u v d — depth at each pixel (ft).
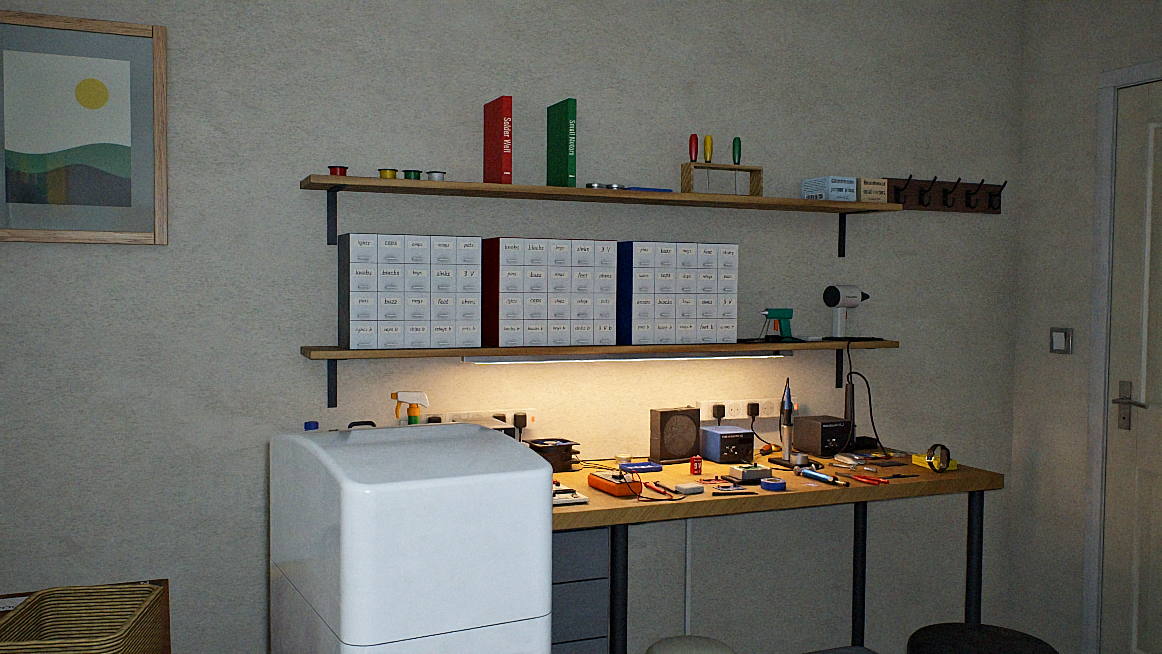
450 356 8.302
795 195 10.296
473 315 8.364
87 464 7.837
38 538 7.726
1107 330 10.430
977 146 11.212
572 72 9.279
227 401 8.222
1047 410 11.144
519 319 8.568
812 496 8.153
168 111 7.954
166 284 8.003
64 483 7.780
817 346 9.732
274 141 8.277
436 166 8.818
